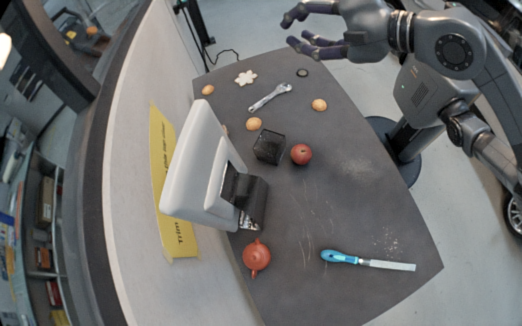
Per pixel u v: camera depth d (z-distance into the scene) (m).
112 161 0.233
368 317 0.465
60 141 1.651
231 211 0.396
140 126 0.356
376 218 0.580
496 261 1.108
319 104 0.720
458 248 1.200
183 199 0.232
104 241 0.177
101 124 0.234
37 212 0.629
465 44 0.127
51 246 0.666
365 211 0.589
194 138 0.253
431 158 1.495
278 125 0.703
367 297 0.490
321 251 0.547
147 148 0.367
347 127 0.701
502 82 0.160
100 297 0.123
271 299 0.493
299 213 0.589
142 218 0.273
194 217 0.266
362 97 1.723
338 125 0.704
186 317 0.251
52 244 0.676
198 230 0.489
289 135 0.688
